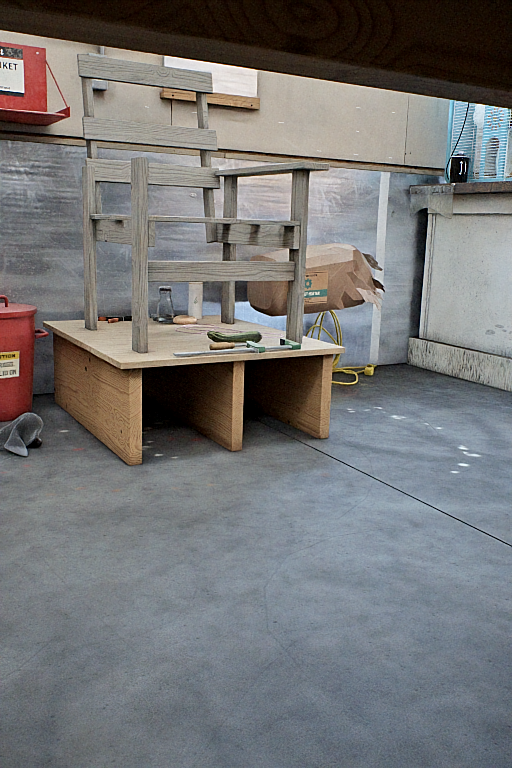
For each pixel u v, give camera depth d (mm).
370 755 950
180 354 2034
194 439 2303
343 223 3352
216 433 2270
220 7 256
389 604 1333
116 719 1002
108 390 2145
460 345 3433
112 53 2719
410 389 3127
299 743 967
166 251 2948
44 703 1030
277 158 3113
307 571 1449
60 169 2679
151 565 1452
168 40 259
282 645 1191
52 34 256
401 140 3461
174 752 943
